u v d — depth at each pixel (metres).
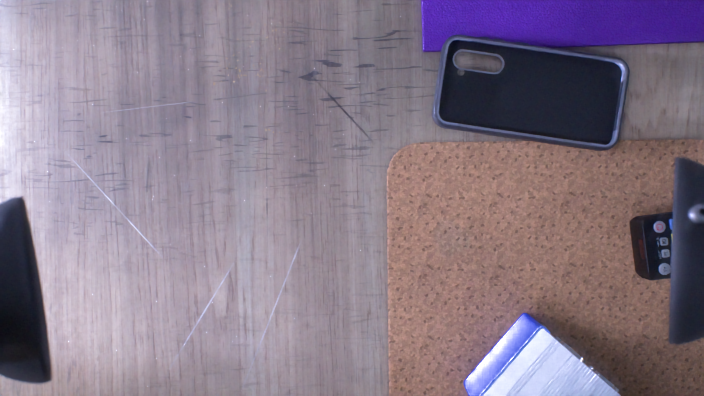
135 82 0.436
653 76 0.432
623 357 0.429
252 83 0.435
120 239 0.436
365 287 0.434
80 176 0.436
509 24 0.428
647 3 0.427
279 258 0.435
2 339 0.095
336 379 0.434
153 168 0.436
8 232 0.098
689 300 0.096
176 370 0.436
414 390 0.430
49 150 0.437
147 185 0.436
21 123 0.437
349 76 0.434
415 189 0.430
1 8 0.437
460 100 0.427
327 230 0.434
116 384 0.436
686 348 0.428
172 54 0.436
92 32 0.436
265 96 0.435
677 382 0.428
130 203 0.436
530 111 0.427
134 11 0.436
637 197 0.428
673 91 0.431
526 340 0.388
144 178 0.436
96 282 0.436
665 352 0.428
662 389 0.428
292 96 0.435
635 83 0.432
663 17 0.427
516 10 0.428
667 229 0.406
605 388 0.388
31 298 0.095
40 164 0.437
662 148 0.428
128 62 0.436
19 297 0.094
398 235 0.430
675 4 0.427
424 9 0.429
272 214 0.435
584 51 0.432
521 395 0.387
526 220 0.429
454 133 0.433
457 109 0.427
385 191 0.434
